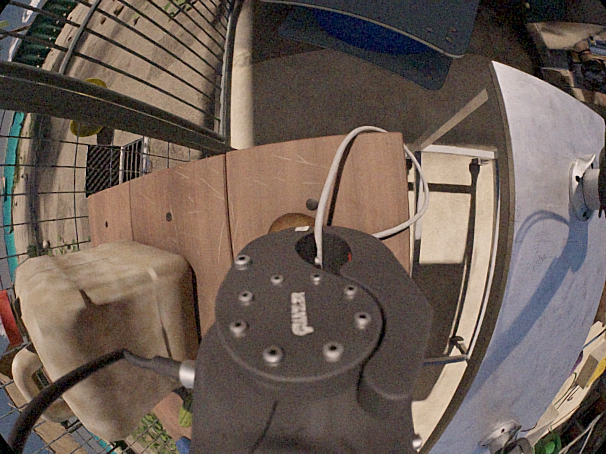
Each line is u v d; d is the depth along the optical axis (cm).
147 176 25.7
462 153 67.5
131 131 47.8
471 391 22.9
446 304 92.4
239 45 102.1
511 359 21.0
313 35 91.1
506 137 20.4
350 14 58.6
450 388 93.9
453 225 89.1
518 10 51.3
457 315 91.4
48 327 6.6
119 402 10.9
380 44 78.7
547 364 18.4
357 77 91.6
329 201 20.9
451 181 87.5
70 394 6.5
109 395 10.1
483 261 86.5
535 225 19.4
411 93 87.0
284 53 97.5
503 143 21.6
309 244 12.2
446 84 81.9
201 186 23.7
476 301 88.5
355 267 7.7
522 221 20.0
